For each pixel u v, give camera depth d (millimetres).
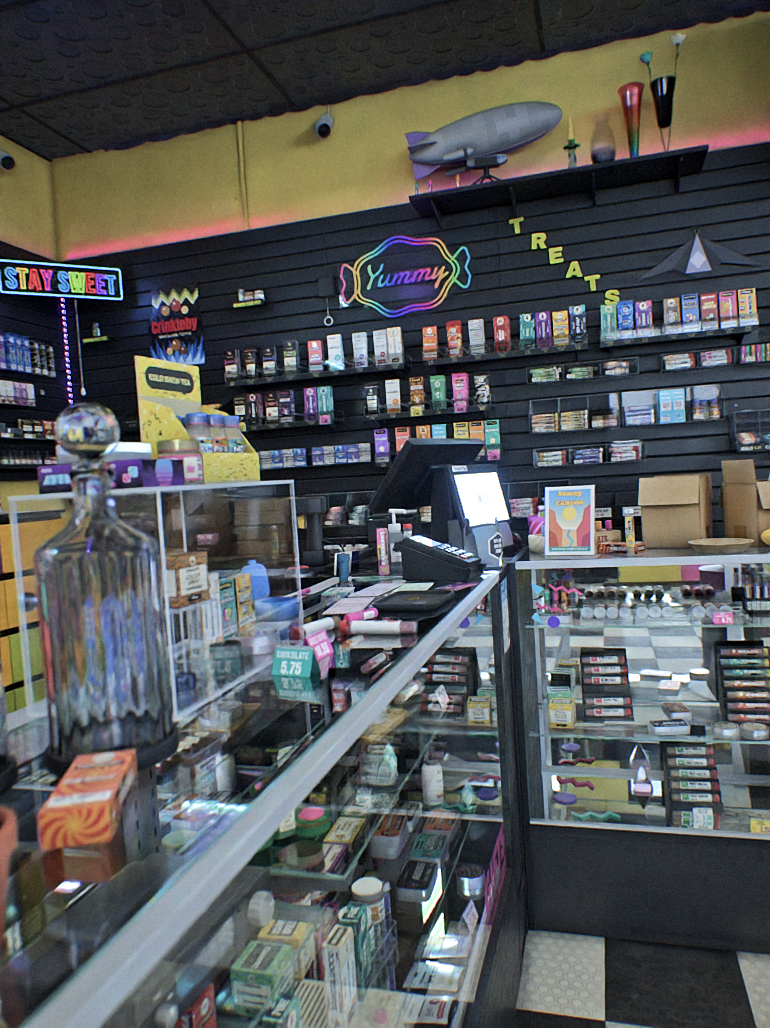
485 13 3097
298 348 3828
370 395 3571
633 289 3364
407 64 3437
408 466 2015
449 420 3635
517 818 1862
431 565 1626
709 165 3245
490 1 3012
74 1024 335
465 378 3445
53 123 3771
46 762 637
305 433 3849
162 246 4005
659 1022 1578
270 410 3715
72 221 4173
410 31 3183
